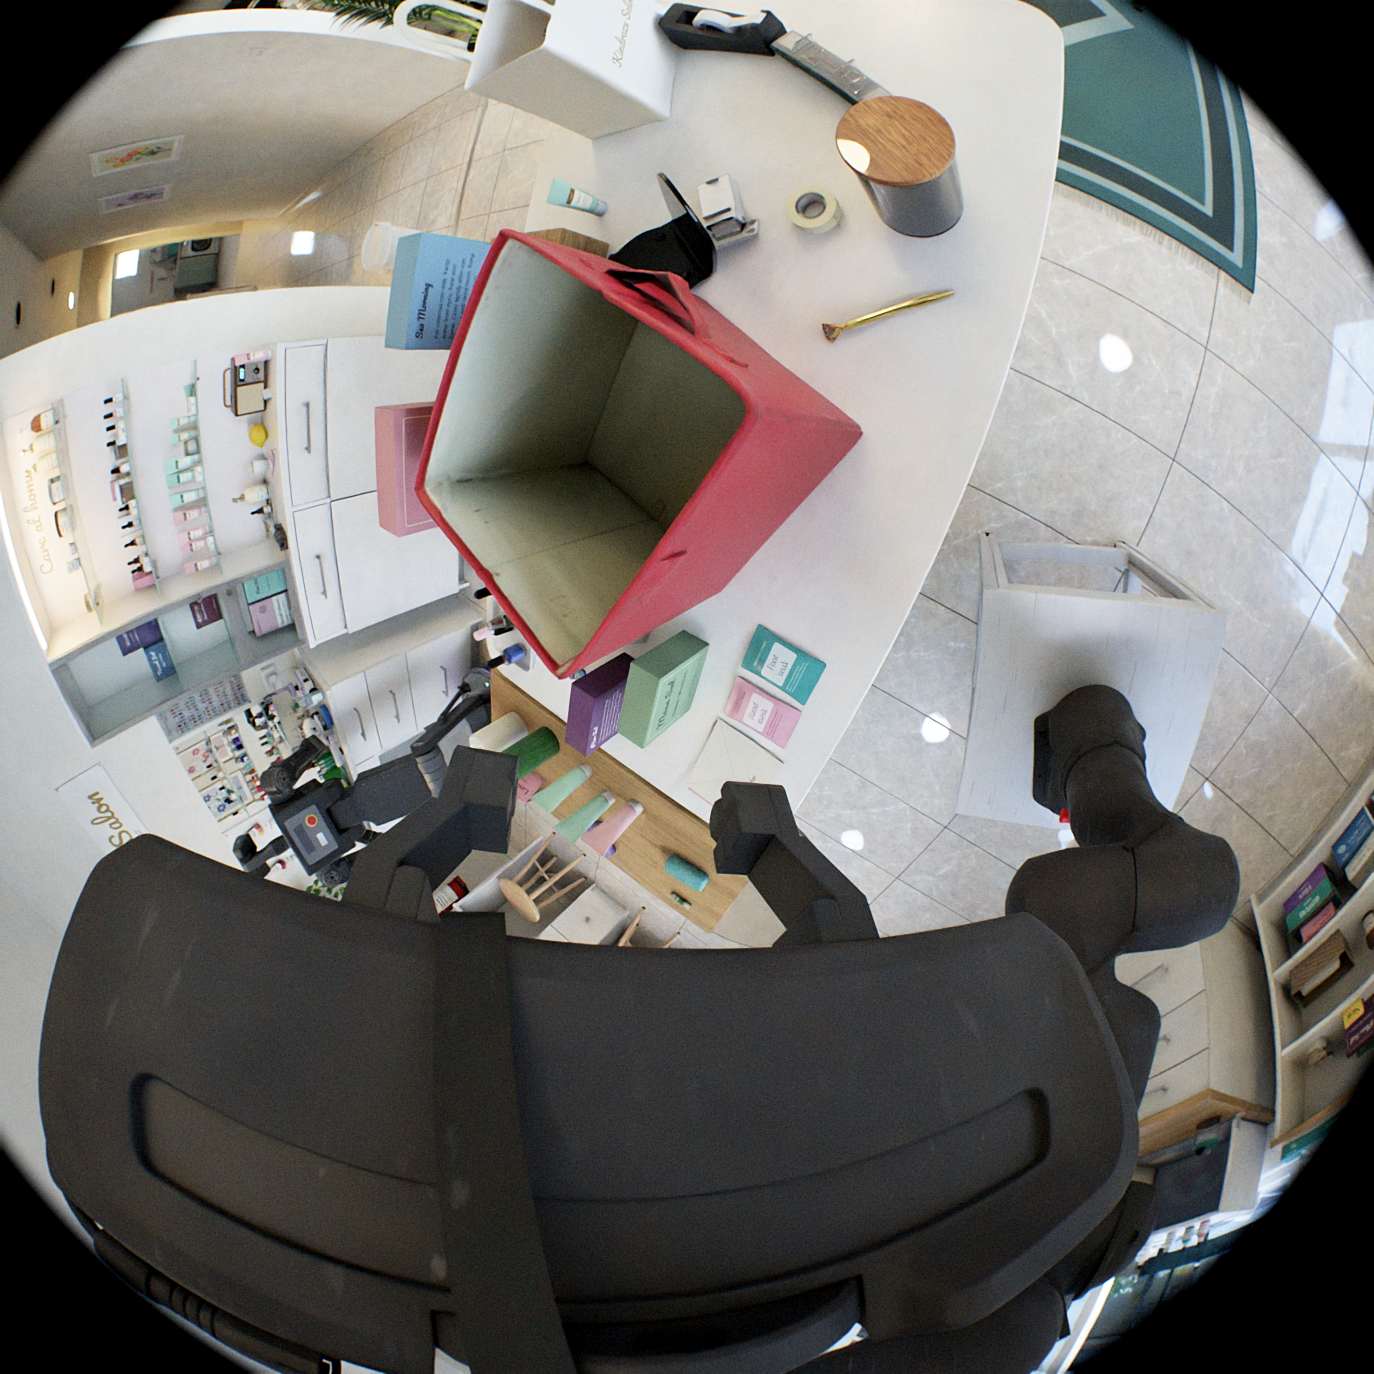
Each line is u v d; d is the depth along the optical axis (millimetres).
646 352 472
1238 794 662
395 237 1453
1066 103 292
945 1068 52
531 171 1170
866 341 392
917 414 396
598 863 2637
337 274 2107
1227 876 190
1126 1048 187
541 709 982
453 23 764
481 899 2609
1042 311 671
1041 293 650
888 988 64
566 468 597
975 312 317
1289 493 398
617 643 431
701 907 936
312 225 2121
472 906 2554
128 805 1277
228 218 1914
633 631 435
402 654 1980
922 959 70
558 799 885
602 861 2599
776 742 648
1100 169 367
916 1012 61
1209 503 579
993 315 308
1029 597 532
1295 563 434
